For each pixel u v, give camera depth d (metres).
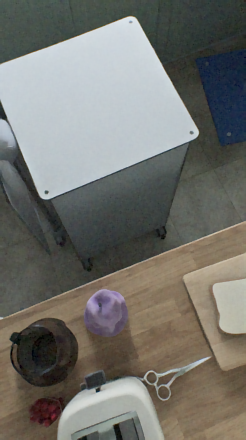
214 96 2.066
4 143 1.004
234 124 2.007
